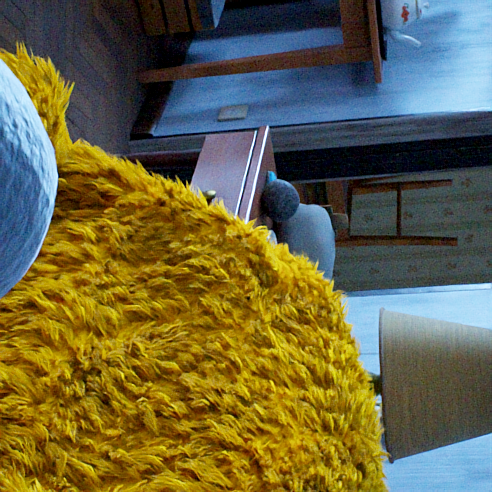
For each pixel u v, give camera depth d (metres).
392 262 4.504
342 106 3.178
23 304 1.143
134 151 3.210
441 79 3.228
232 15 3.971
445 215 4.349
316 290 1.402
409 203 4.337
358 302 2.343
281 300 1.329
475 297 2.292
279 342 1.255
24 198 0.078
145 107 3.360
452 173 4.239
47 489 0.949
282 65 3.264
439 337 1.729
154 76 3.335
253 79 3.447
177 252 1.265
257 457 1.051
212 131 3.171
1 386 1.003
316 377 1.243
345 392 1.280
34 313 1.132
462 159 3.106
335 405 1.219
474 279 4.503
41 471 0.948
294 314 1.326
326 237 1.996
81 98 2.802
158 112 3.321
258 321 1.250
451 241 3.699
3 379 1.017
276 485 1.040
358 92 3.242
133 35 3.331
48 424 0.992
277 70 3.478
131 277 1.230
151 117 3.290
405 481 1.877
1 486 0.881
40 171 0.080
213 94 3.397
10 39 2.358
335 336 1.349
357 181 4.165
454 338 1.730
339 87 3.294
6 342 1.071
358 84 3.291
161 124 3.269
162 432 1.060
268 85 3.389
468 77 3.211
